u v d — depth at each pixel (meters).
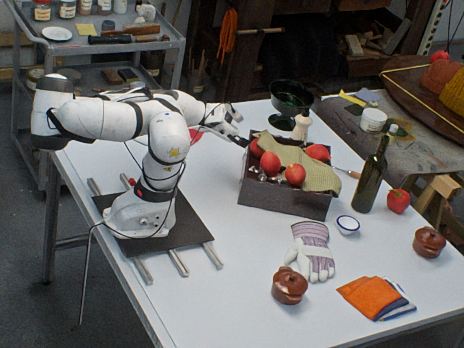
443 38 6.097
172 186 2.264
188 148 2.110
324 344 2.105
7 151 3.868
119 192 2.447
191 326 2.066
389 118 3.301
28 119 4.141
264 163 2.549
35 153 3.630
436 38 6.055
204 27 4.694
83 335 2.977
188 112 2.349
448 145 3.201
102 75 3.752
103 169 2.578
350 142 3.186
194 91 4.590
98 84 3.681
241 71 4.328
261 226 2.484
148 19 3.569
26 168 3.782
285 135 2.990
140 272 2.189
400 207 2.655
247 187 2.516
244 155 2.773
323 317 2.191
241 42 4.218
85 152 2.640
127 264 2.222
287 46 4.523
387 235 2.574
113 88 3.677
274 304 2.196
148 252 2.239
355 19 5.211
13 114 3.704
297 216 2.566
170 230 2.339
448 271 2.476
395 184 2.987
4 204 3.528
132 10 3.639
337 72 4.704
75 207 3.605
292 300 2.148
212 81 4.881
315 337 2.120
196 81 4.552
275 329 2.116
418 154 3.092
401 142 3.147
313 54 4.603
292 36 4.581
